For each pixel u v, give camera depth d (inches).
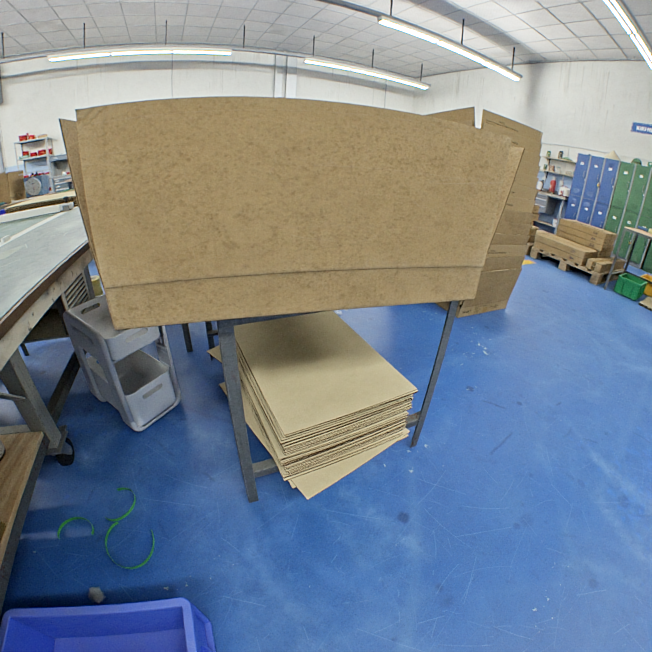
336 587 26.88
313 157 17.45
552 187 228.58
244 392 42.92
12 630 13.18
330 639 22.23
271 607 24.63
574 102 191.44
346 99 322.47
